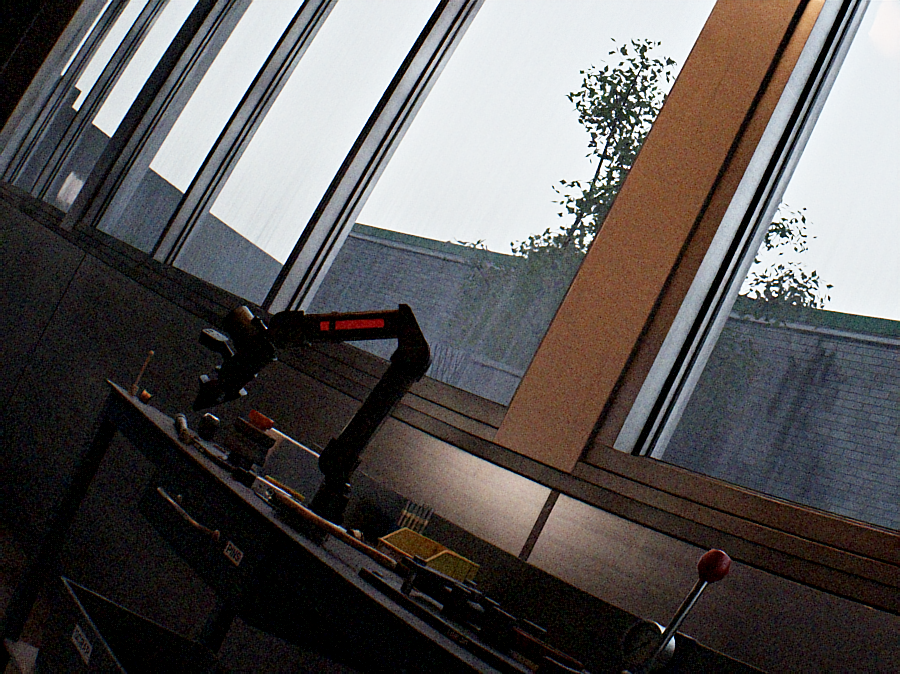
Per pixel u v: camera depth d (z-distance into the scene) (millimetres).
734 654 1670
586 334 2359
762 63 2569
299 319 2046
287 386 2967
